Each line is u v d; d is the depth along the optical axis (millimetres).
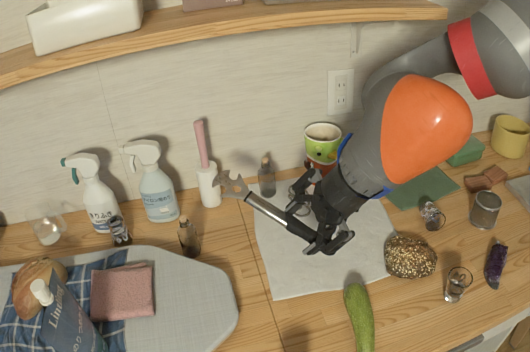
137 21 575
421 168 507
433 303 666
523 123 1034
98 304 641
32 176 848
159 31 562
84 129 825
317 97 939
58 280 501
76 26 543
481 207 856
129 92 809
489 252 743
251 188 979
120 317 626
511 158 1019
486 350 915
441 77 994
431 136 459
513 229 794
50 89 747
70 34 547
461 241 785
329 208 634
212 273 725
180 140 911
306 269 763
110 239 852
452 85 1019
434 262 730
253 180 1006
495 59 405
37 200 889
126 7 553
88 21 545
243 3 682
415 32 896
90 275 720
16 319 616
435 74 547
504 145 1013
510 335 1385
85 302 664
